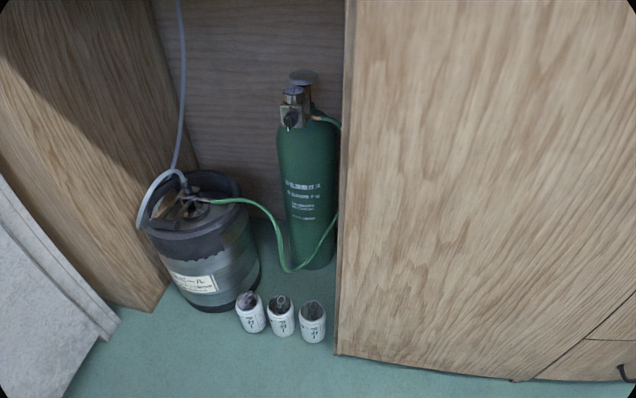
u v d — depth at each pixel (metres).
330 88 0.756
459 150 0.308
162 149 0.828
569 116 0.259
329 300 0.888
